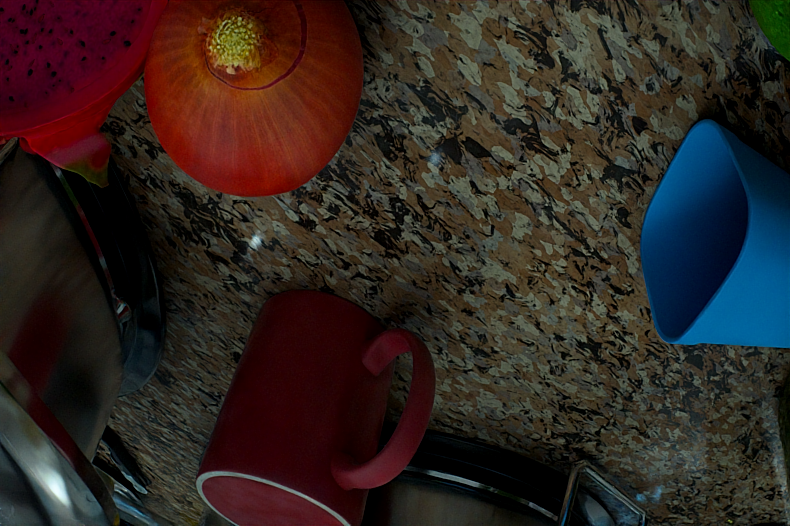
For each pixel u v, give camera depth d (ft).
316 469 0.759
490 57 0.638
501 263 0.840
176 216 0.901
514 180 0.743
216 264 0.958
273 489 0.756
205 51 0.422
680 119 0.633
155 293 1.028
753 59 0.556
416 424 0.756
